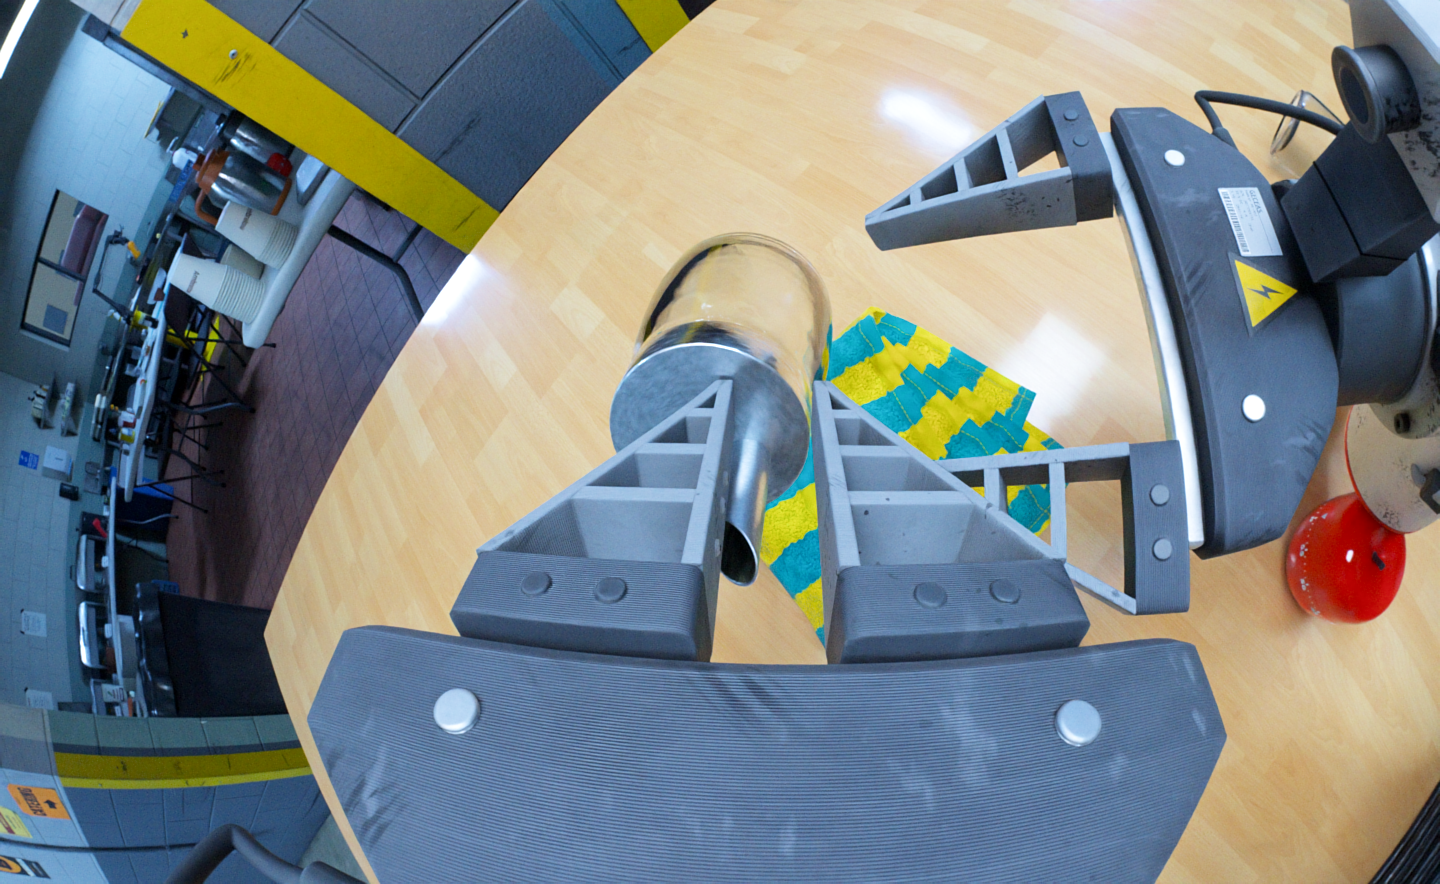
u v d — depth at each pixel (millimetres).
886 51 378
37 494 1689
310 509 1764
